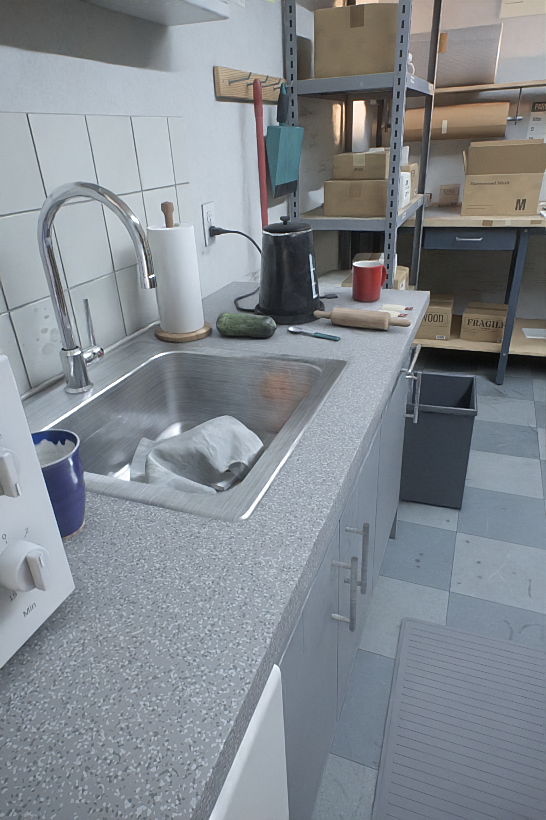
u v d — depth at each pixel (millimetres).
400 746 1297
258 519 651
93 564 594
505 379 3129
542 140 2815
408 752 1284
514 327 3331
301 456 774
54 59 976
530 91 2985
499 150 2611
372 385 980
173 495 698
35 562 440
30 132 939
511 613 1638
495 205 2758
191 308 1221
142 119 1212
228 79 1532
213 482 1004
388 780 1232
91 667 479
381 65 1870
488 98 3063
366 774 1251
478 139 3164
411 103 3202
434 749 1288
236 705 441
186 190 1419
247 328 1215
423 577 1780
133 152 1197
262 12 1724
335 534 915
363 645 1556
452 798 1197
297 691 798
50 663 485
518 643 1537
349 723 1356
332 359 1090
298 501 679
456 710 1370
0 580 441
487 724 1336
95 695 455
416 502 2136
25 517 466
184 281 1188
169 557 599
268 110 1859
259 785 522
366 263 1476
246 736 485
